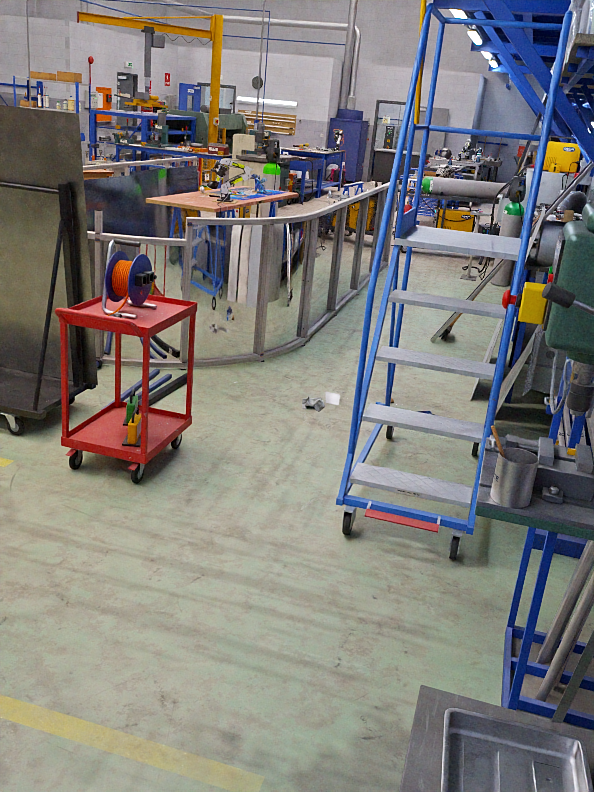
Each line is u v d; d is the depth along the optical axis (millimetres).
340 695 2557
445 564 3361
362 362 3363
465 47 21879
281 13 22985
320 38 22893
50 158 3985
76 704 2420
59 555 3166
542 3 9148
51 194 4072
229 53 19559
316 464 4181
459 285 9036
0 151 4053
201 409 4768
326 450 4364
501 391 5061
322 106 19317
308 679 2614
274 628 2849
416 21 22027
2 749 2237
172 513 3560
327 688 2582
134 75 18058
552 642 2706
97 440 3874
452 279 9337
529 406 5350
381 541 3492
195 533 3415
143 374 3568
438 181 10443
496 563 3407
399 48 22370
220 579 3107
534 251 5620
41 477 3772
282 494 3827
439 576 3269
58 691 2464
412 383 5588
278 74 19379
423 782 1134
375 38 22468
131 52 17706
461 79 19513
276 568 3215
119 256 3746
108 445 3832
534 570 3382
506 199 9604
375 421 3545
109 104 17171
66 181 4013
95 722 2359
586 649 2280
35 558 3132
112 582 3026
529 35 13297
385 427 4761
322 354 6049
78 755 2239
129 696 2470
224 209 7252
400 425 3516
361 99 20337
